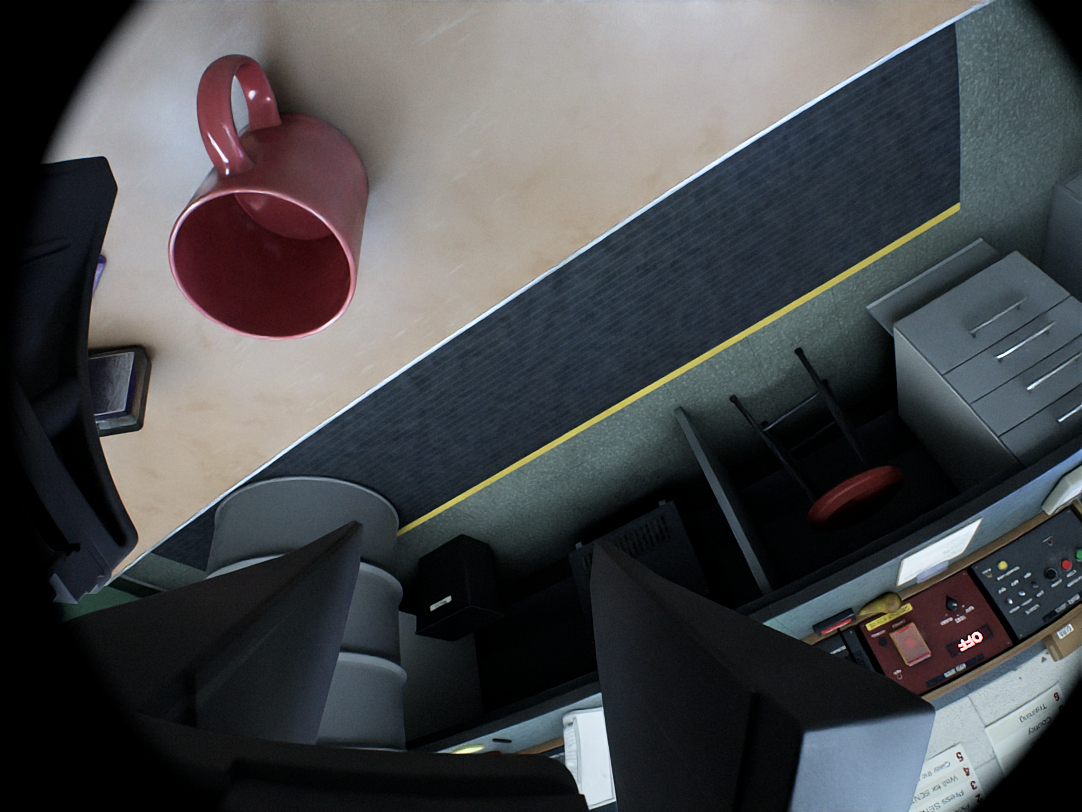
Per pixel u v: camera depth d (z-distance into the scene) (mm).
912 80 1117
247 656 57
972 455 1434
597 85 289
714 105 314
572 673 2041
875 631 1458
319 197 212
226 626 55
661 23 272
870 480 1419
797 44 297
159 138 243
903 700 55
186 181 263
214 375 358
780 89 316
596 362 1527
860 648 1454
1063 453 1068
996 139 1299
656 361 1593
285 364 369
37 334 106
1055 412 1160
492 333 1348
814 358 1798
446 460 1674
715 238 1314
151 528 457
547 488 1951
